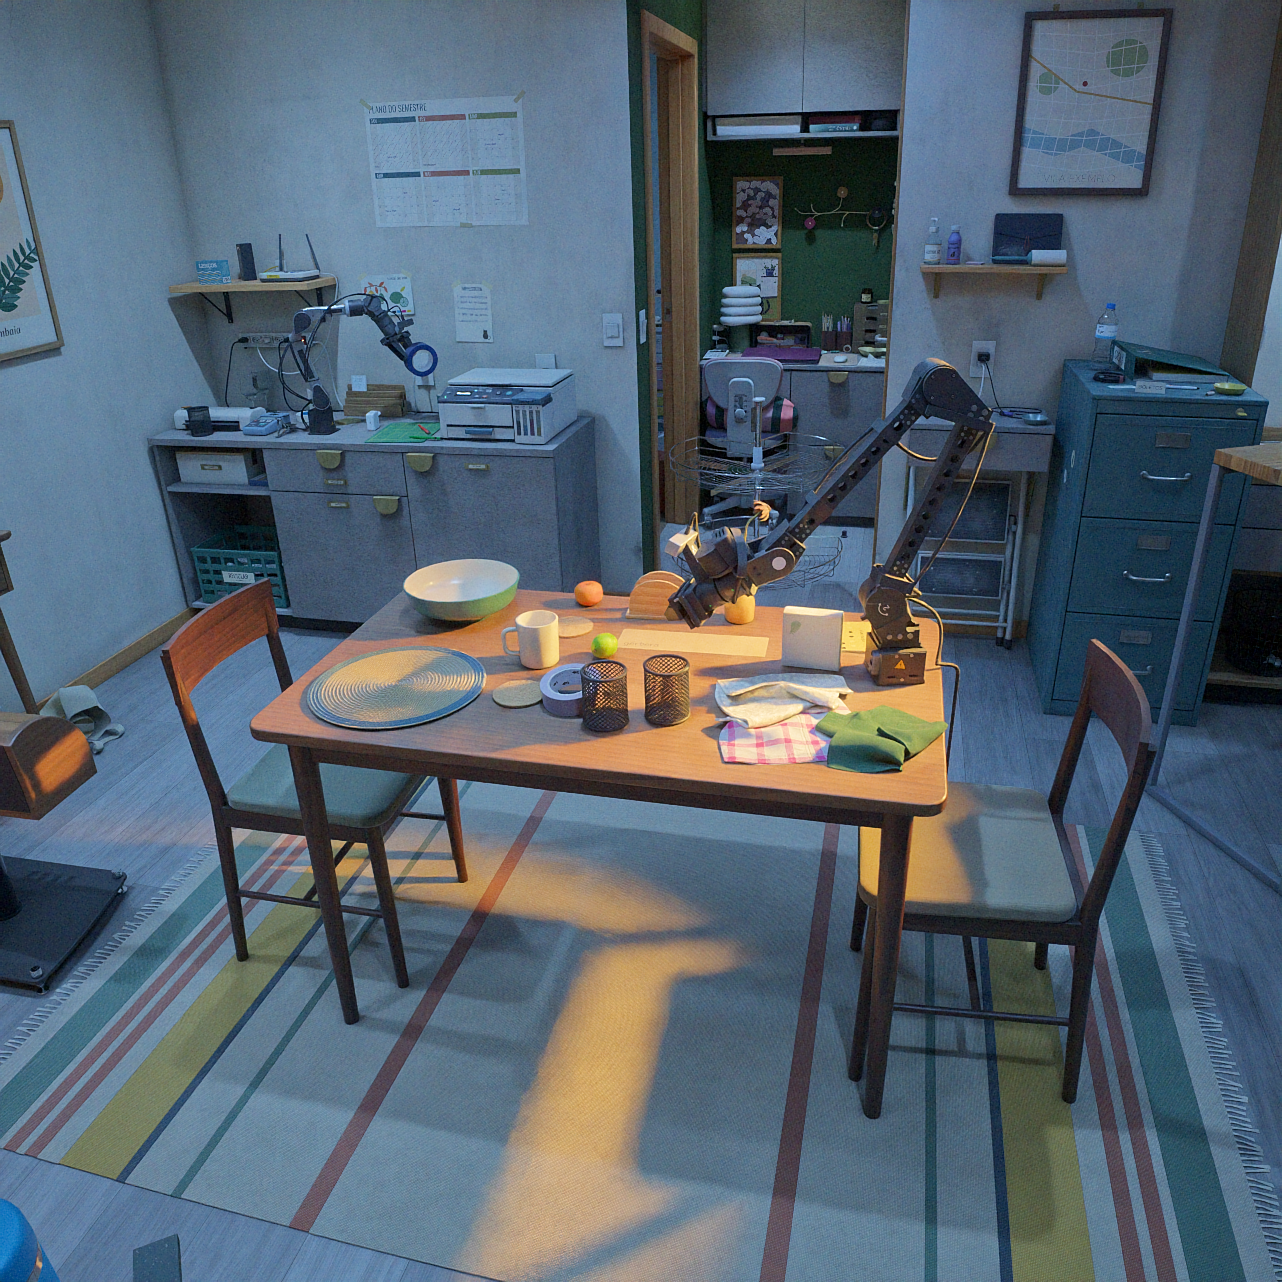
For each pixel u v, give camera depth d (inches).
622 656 77.36
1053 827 74.35
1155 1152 68.74
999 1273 61.44
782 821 106.66
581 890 97.26
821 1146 70.54
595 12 125.62
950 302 130.13
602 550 157.18
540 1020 82.21
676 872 99.39
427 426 145.11
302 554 147.44
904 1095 74.28
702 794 64.65
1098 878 64.92
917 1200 66.37
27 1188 68.33
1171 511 111.95
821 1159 69.57
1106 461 111.46
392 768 70.02
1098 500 113.43
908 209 126.69
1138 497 112.21
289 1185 68.55
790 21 164.84
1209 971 84.61
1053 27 114.19
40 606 129.60
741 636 80.00
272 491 144.18
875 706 69.12
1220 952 86.62
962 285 128.91
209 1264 63.36
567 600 87.78
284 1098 75.39
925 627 80.66
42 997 85.42
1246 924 89.69
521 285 142.78
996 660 139.97
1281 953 86.10
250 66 138.64
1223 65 111.90
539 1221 65.86
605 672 74.97
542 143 133.95
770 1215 65.80
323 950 90.32
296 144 141.82
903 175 125.18
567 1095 75.27
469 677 74.09
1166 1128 70.48
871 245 188.46
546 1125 72.85
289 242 148.28
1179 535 112.81
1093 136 117.89
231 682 140.23
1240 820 104.11
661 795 65.46
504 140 134.90
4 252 118.59
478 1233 65.14
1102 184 119.79
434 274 145.12
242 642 87.45
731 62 169.60
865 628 80.24
